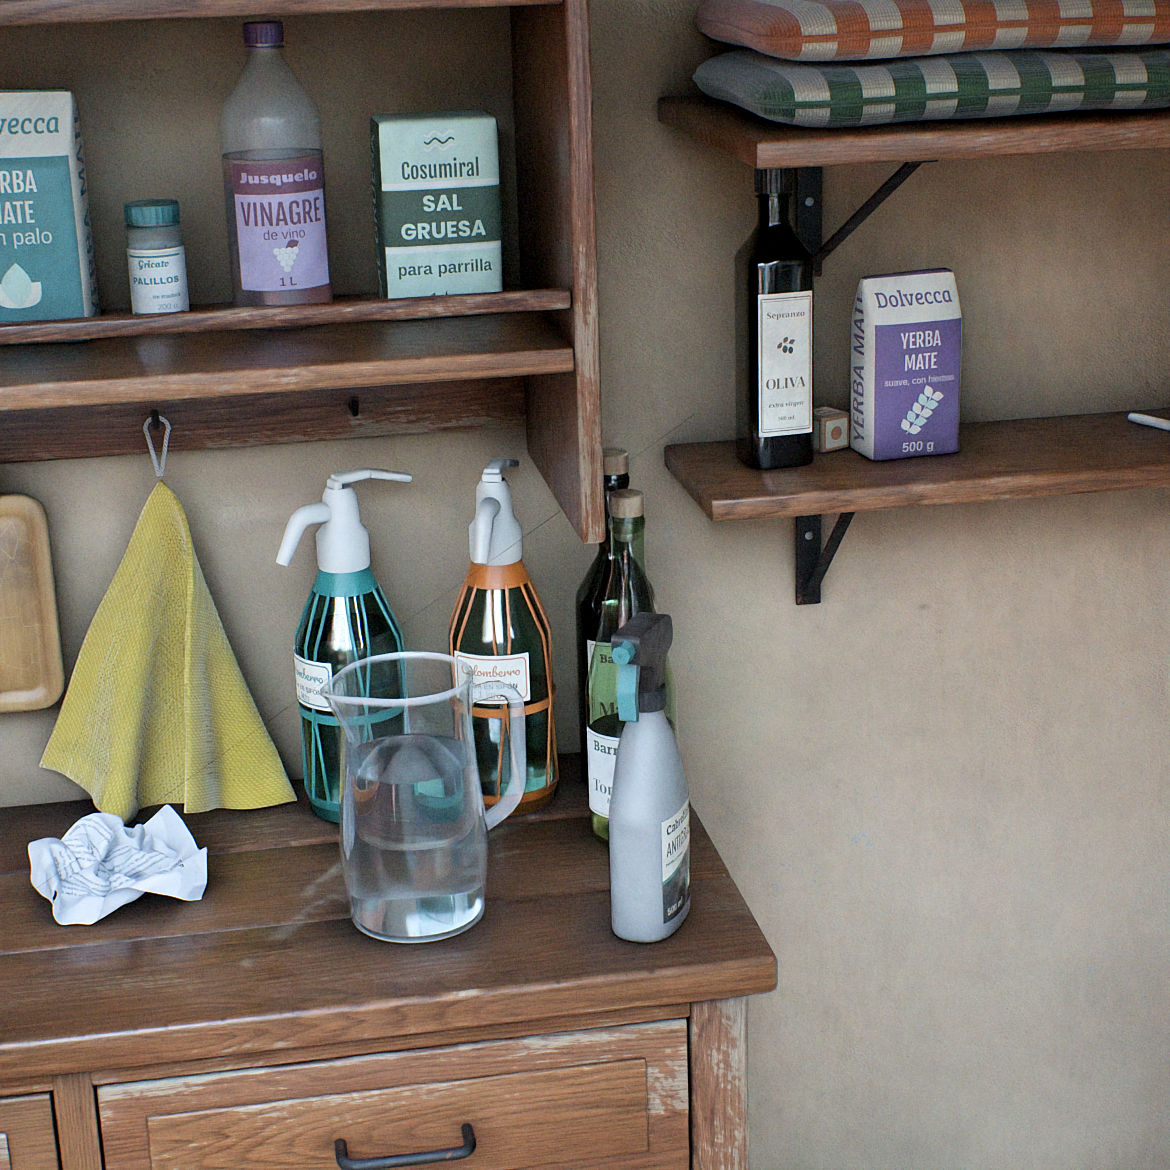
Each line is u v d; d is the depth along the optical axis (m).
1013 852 2.237
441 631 2.056
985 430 2.049
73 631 1.994
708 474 1.929
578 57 1.621
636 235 1.975
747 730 2.143
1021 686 2.181
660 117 1.929
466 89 1.909
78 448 1.926
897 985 2.261
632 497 1.818
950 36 1.630
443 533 2.028
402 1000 1.655
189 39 1.856
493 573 1.918
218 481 1.976
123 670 1.947
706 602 2.094
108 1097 1.656
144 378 1.641
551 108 1.708
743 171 1.974
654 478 2.047
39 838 1.953
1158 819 2.255
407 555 2.028
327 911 1.796
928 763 2.189
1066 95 1.658
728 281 2.003
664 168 1.961
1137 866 2.268
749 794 2.164
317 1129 1.691
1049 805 2.228
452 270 1.806
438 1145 1.714
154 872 1.825
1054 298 2.063
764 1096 2.273
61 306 1.751
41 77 1.844
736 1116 1.758
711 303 2.006
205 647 1.940
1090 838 2.248
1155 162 2.040
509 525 1.914
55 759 1.992
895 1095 2.301
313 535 2.006
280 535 2.001
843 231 1.875
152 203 1.780
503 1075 1.706
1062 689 2.190
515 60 1.881
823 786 2.176
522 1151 1.729
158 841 1.884
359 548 1.910
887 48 1.626
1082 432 2.031
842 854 2.203
